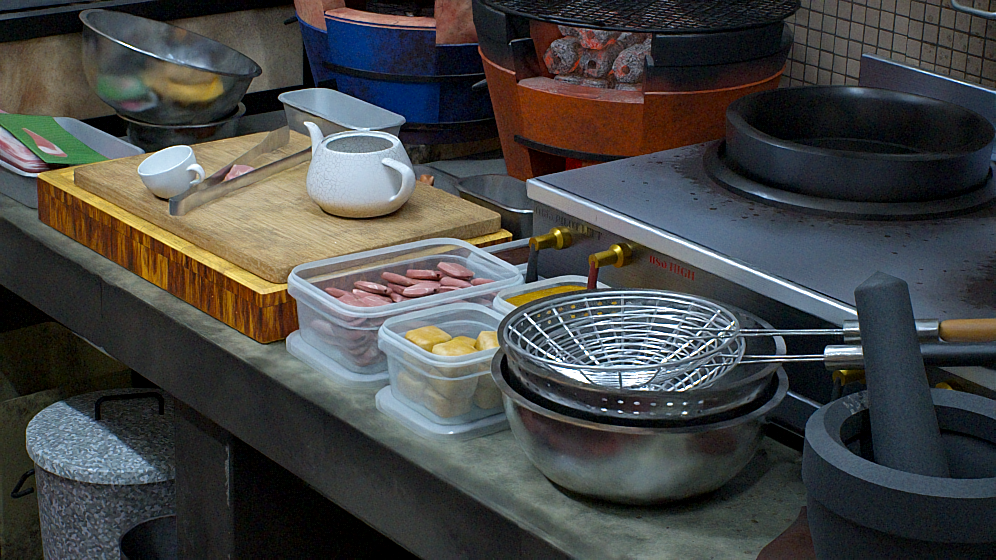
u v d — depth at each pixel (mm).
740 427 1954
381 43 2918
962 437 1764
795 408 2116
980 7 2551
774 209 2302
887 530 1619
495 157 3053
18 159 2766
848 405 1741
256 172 2613
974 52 2571
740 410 1959
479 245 2513
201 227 2459
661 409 1918
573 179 2381
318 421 2210
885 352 1714
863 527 1633
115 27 3013
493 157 3053
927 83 2593
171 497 2945
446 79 2936
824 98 2539
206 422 2467
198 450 2496
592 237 2323
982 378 1907
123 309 2513
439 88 2946
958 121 2463
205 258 2419
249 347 2344
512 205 2662
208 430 2467
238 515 2472
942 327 1934
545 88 2602
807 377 2100
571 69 2715
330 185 2478
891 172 2280
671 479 1951
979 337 1924
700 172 2421
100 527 2940
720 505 2012
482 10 2643
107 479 2900
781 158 2313
